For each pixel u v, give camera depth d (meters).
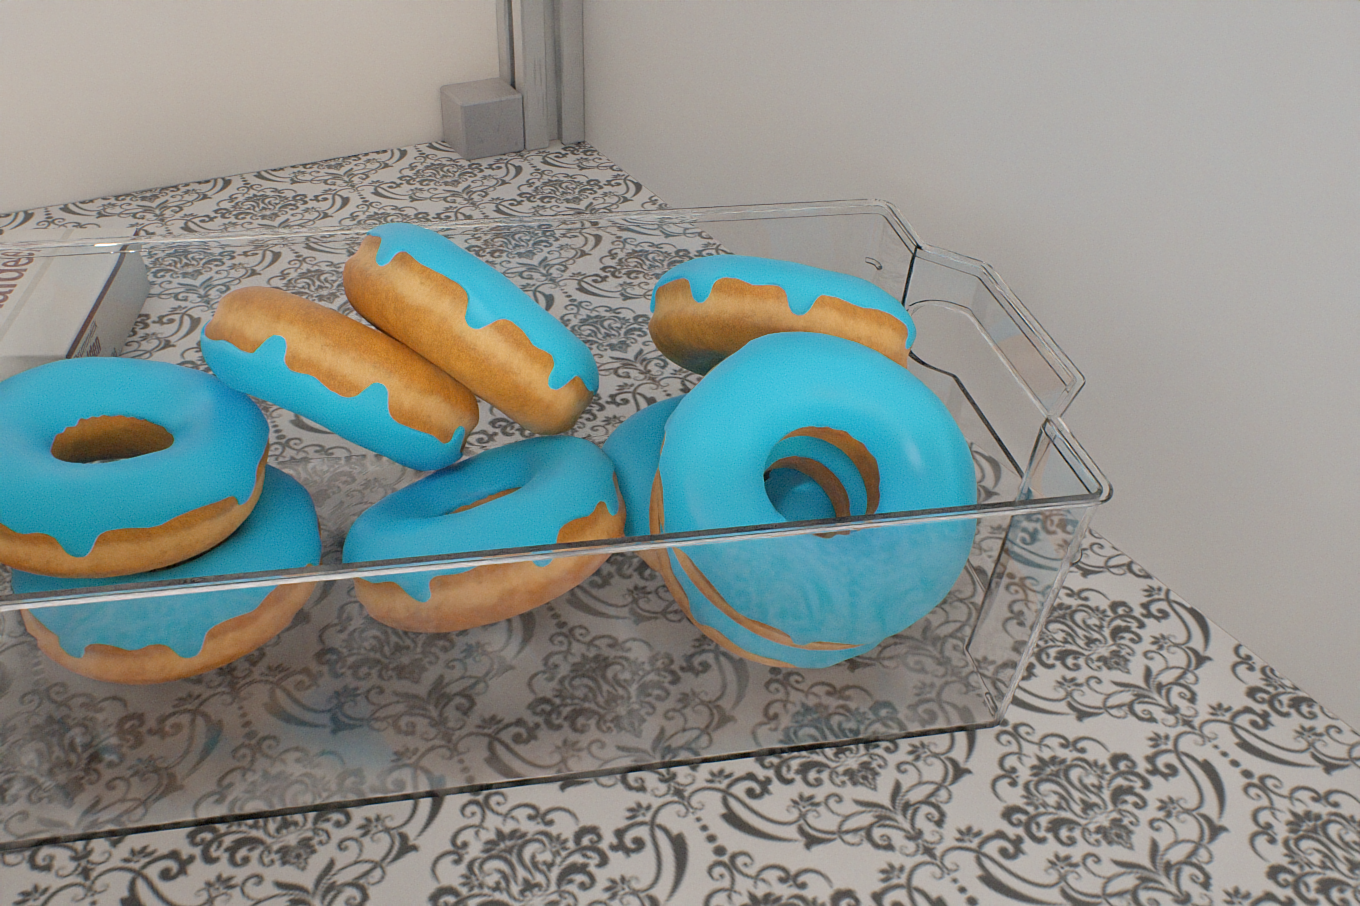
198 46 0.707
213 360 0.417
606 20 0.744
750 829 0.377
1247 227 0.401
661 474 0.373
